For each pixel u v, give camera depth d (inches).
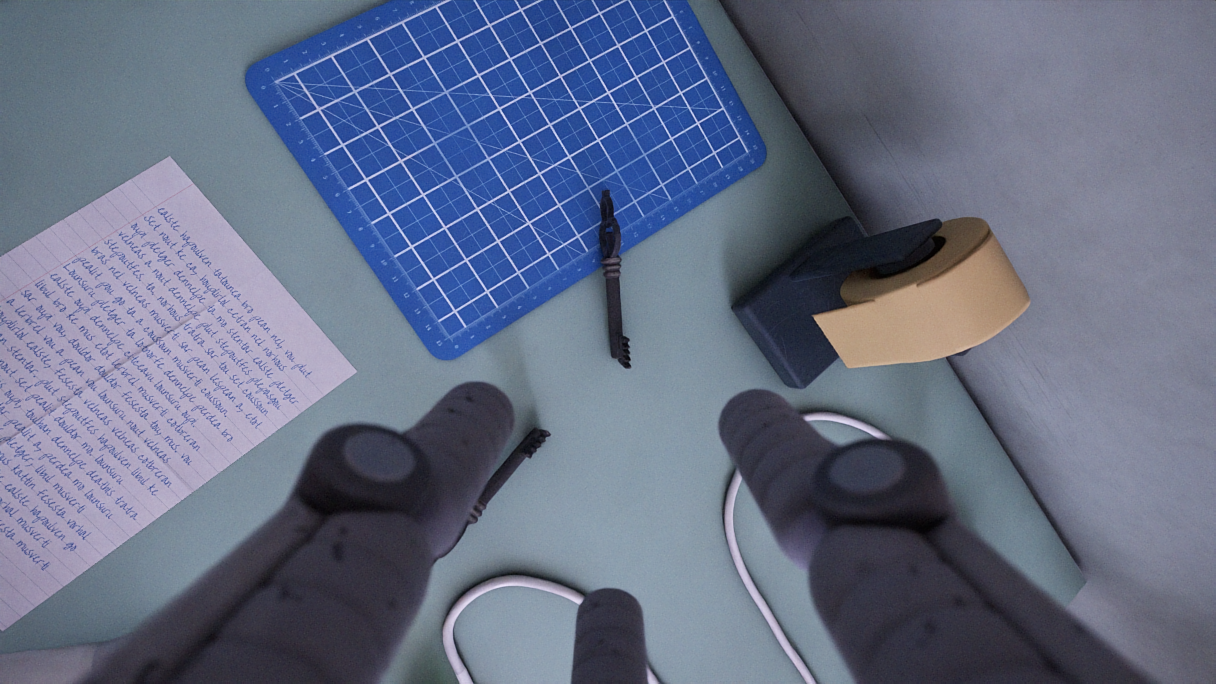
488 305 12.88
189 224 11.37
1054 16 9.07
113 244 11.03
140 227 11.15
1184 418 11.92
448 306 12.64
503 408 3.67
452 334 12.68
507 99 12.92
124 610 11.18
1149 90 8.70
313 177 11.87
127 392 11.13
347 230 12.07
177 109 11.29
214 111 11.46
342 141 12.01
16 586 10.70
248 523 11.74
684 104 14.08
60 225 10.80
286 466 11.91
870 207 15.44
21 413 10.68
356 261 12.21
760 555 14.96
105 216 10.99
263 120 11.70
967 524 16.80
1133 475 14.11
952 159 12.35
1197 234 9.46
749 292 14.34
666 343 14.16
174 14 11.25
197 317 11.43
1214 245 9.37
